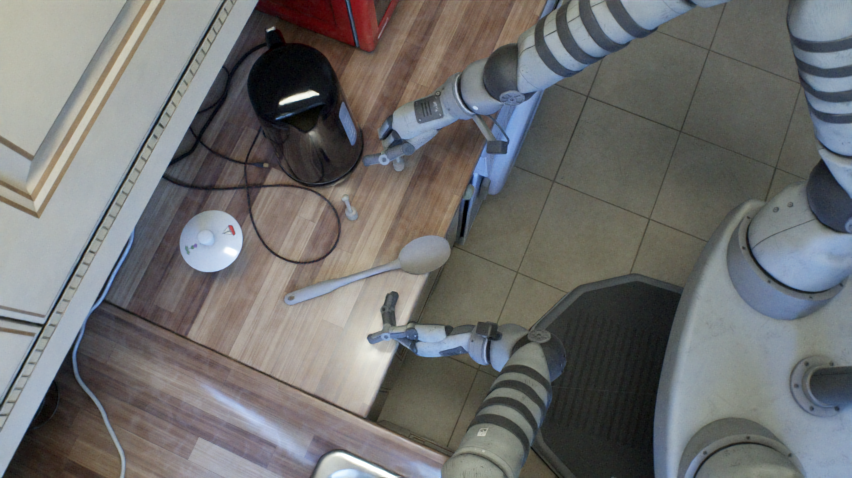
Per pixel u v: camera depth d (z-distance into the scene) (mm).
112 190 644
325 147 1060
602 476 1687
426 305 1873
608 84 2233
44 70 499
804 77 701
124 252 1180
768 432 920
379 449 1096
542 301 2061
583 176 2156
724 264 1009
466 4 1292
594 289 1804
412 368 2021
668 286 1802
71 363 1141
